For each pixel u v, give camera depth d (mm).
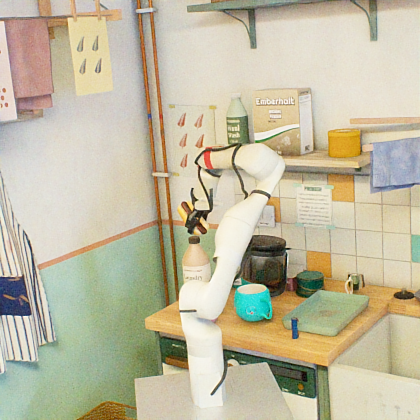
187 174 3055
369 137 2564
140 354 3175
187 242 3147
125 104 2975
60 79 2675
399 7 2396
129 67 2978
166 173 3078
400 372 2527
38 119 2604
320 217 2737
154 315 2547
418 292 2525
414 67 2416
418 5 2361
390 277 2636
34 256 2571
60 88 2679
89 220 2854
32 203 2611
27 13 2528
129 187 3033
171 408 1913
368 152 2547
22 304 2499
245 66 2777
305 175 2732
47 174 2658
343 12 2508
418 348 2469
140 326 3160
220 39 2810
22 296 2493
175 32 2920
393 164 2212
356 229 2670
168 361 2518
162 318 2514
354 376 2108
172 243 3157
